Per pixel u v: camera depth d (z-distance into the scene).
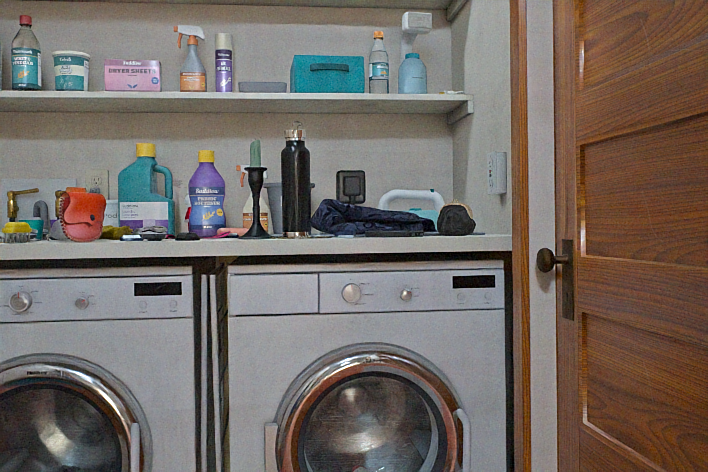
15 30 2.319
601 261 1.372
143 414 1.660
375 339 1.715
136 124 2.365
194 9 2.384
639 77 1.215
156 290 1.651
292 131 1.723
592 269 1.406
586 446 1.445
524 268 1.580
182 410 1.665
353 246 1.637
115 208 2.169
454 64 2.446
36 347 1.626
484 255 2.025
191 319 1.665
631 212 1.273
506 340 1.934
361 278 1.706
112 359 1.645
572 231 1.498
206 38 2.389
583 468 1.461
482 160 2.133
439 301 1.728
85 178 2.316
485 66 2.089
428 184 2.480
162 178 2.377
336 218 1.851
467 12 2.273
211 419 2.083
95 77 2.349
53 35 2.333
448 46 2.484
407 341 1.724
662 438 1.181
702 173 1.060
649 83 1.183
